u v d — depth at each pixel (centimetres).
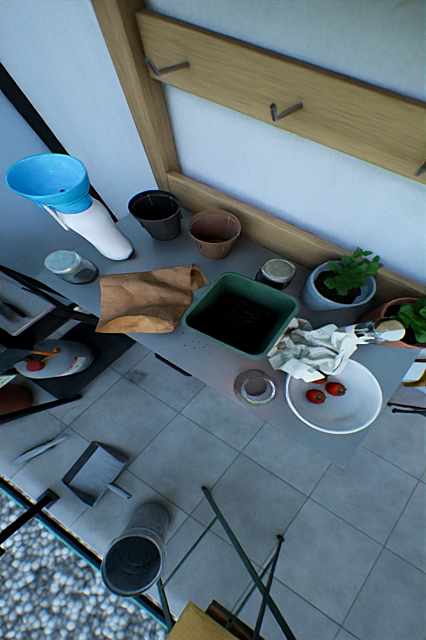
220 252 43.5
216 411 113.7
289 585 91.7
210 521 98.3
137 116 34.5
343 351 32.3
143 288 41.5
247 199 45.0
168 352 40.4
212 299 38.8
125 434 109.0
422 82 19.8
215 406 114.5
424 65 18.9
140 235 49.1
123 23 24.2
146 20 24.2
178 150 42.9
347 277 31.3
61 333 125.4
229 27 23.3
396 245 36.2
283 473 105.2
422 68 19.1
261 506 100.6
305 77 21.5
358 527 98.9
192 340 41.3
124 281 41.4
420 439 111.8
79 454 105.6
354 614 89.3
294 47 22.1
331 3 18.6
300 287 45.8
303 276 46.7
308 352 35.8
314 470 105.9
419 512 101.4
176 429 110.3
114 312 42.5
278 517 99.4
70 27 32.3
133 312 38.2
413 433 112.6
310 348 35.3
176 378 118.7
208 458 106.4
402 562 95.2
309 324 41.6
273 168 35.5
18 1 33.0
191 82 27.5
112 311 42.5
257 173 38.0
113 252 42.8
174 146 40.7
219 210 41.0
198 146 39.5
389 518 100.4
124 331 41.4
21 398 106.3
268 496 102.0
